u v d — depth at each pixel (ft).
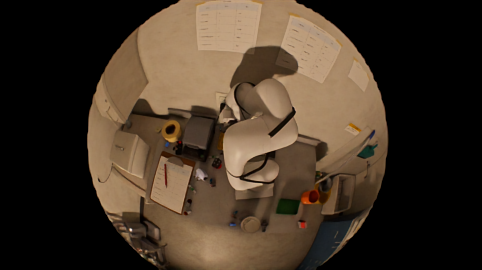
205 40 1.136
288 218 2.067
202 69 1.589
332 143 2.536
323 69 1.116
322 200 4.447
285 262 3.466
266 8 0.597
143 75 1.601
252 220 1.466
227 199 2.175
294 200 2.199
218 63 1.470
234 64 1.455
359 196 3.275
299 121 2.198
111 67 0.511
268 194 2.196
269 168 1.432
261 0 0.458
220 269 3.276
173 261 3.005
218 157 2.421
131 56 0.962
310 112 1.907
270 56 1.239
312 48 0.922
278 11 0.595
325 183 4.647
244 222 1.532
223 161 2.435
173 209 1.979
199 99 2.213
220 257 3.690
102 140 1.755
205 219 1.992
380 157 1.973
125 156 1.779
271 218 2.069
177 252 3.465
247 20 0.828
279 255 3.763
